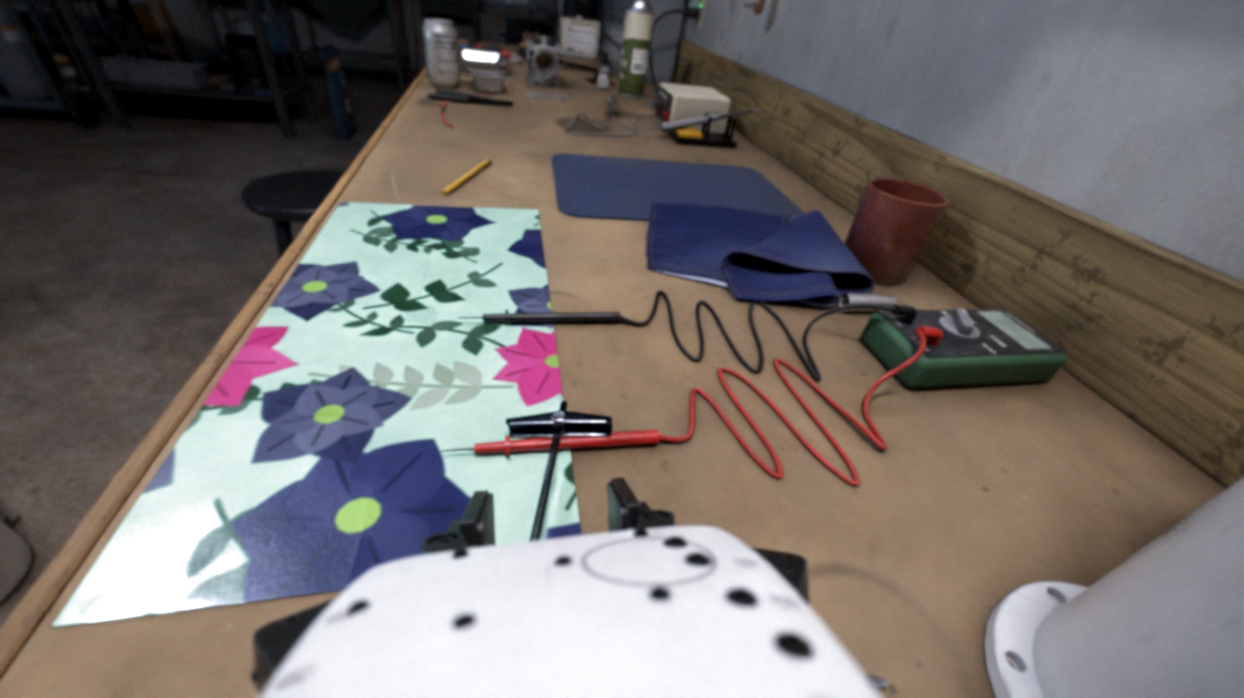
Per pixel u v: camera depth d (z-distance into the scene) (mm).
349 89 4592
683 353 399
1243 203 349
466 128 842
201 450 271
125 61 2983
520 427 307
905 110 645
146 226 2182
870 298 479
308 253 451
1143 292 390
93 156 2707
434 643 79
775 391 374
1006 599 248
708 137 951
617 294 461
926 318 425
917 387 391
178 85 3033
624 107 1137
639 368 377
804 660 74
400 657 77
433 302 412
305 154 3119
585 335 403
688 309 455
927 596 255
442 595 96
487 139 806
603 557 111
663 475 297
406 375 338
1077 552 289
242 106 3768
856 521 287
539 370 359
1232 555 158
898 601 251
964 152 563
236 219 2332
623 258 522
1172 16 384
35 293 1728
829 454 328
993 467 337
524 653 74
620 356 386
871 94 704
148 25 4272
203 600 212
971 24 550
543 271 477
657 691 65
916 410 377
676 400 353
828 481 309
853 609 245
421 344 366
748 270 516
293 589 220
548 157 768
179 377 1497
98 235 2076
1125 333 402
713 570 103
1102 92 430
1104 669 190
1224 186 358
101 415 1353
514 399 332
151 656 195
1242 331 337
